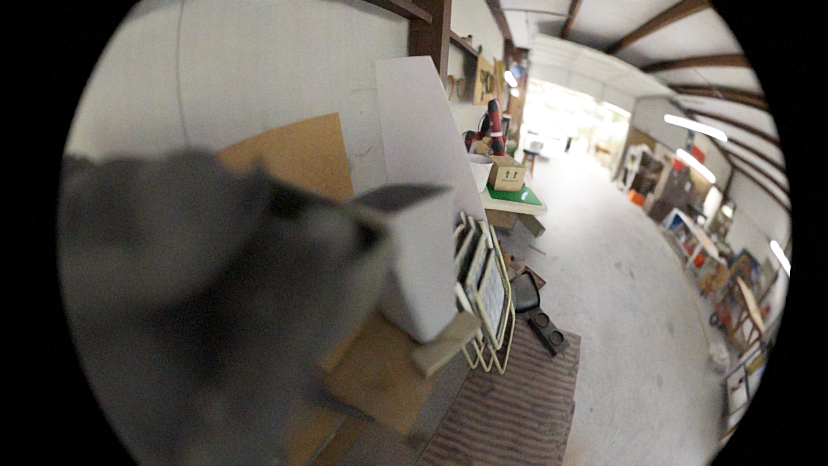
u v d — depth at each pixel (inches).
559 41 101.36
